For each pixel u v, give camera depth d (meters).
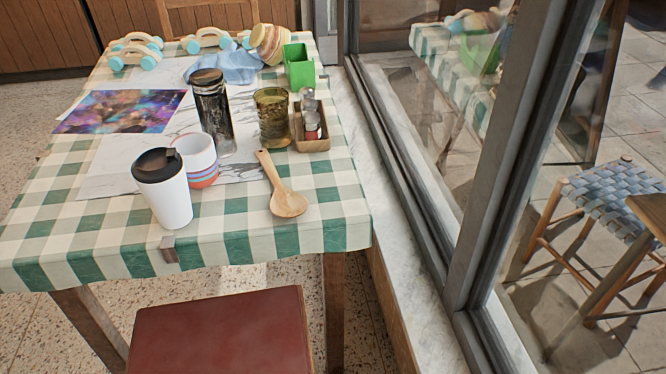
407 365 1.200
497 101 0.595
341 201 0.820
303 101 0.954
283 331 0.934
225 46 1.362
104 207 0.814
